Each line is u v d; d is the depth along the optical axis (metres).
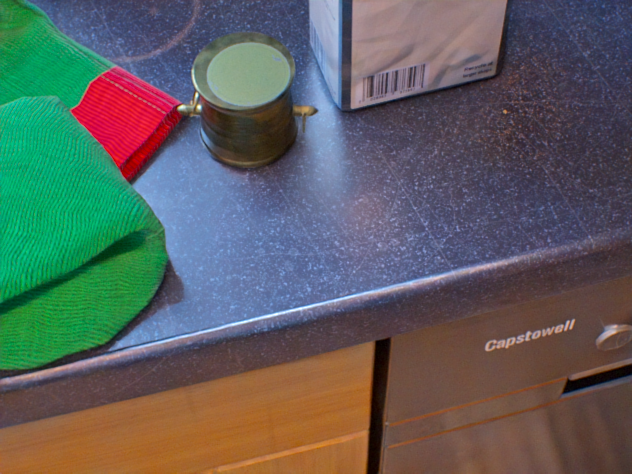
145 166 0.529
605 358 0.645
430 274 0.498
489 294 0.514
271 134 0.515
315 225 0.511
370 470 0.737
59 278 0.481
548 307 0.571
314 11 0.529
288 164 0.529
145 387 0.501
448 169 0.527
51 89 0.539
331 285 0.495
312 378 0.582
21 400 0.482
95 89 0.539
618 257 0.519
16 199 0.479
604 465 0.809
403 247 0.505
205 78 0.502
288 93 0.513
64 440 0.568
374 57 0.511
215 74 0.503
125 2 0.584
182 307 0.490
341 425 0.639
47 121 0.496
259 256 0.503
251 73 0.503
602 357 0.643
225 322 0.486
